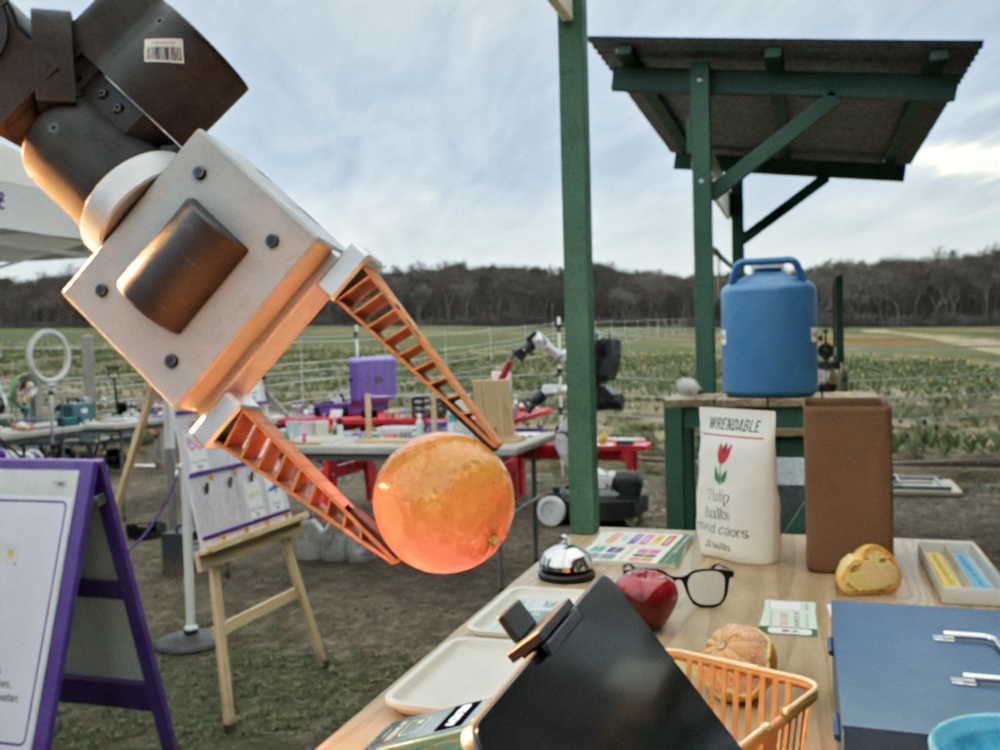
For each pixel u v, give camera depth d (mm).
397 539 386
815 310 2547
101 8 452
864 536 1309
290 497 7808
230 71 462
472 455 390
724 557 1419
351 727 835
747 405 2508
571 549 1325
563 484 8076
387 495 387
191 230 407
